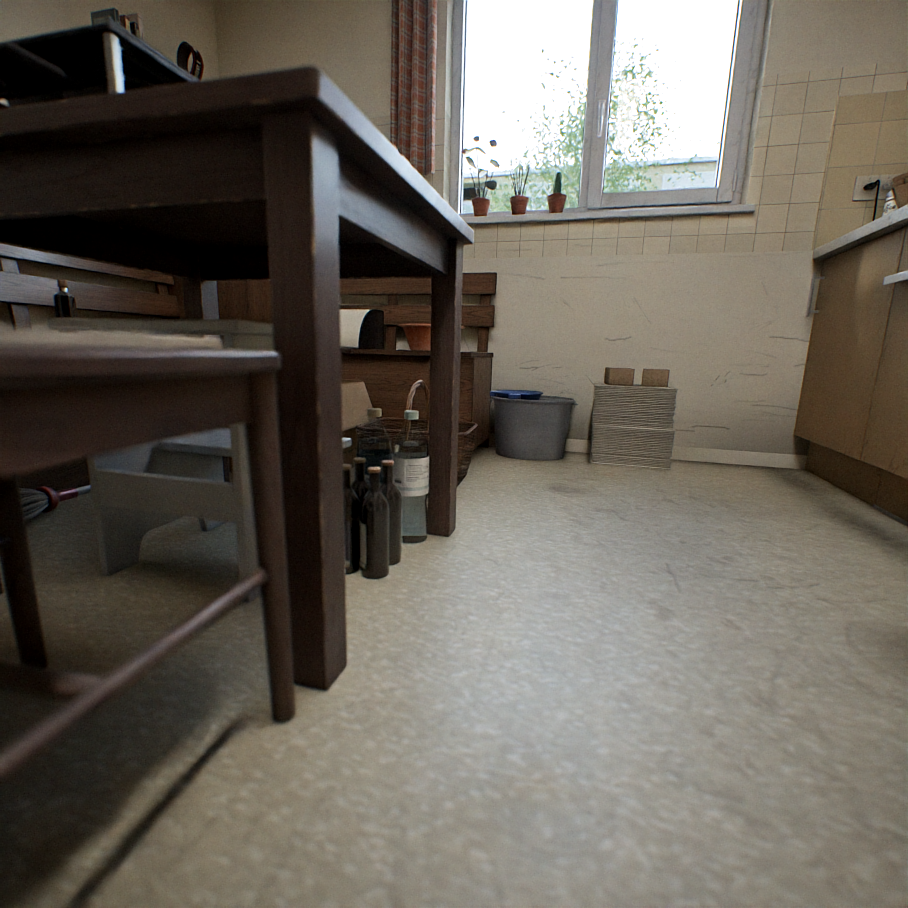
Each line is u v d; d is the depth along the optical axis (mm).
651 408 2004
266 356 501
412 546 1168
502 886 428
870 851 468
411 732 598
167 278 2239
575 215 2148
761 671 734
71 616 830
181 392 415
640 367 2221
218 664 716
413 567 1054
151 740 575
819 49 1844
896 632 851
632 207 2193
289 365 585
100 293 1929
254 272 1260
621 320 2205
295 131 529
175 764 543
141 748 564
